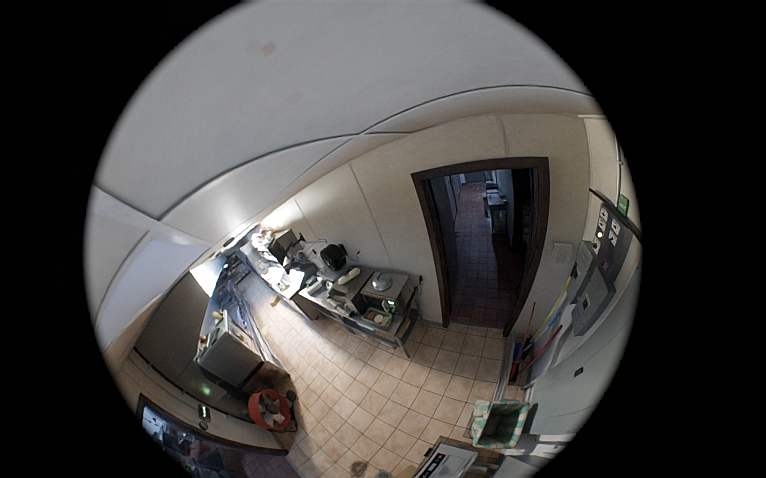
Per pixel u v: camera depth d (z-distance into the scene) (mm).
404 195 1183
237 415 934
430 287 1665
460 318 1950
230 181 241
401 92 197
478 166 707
